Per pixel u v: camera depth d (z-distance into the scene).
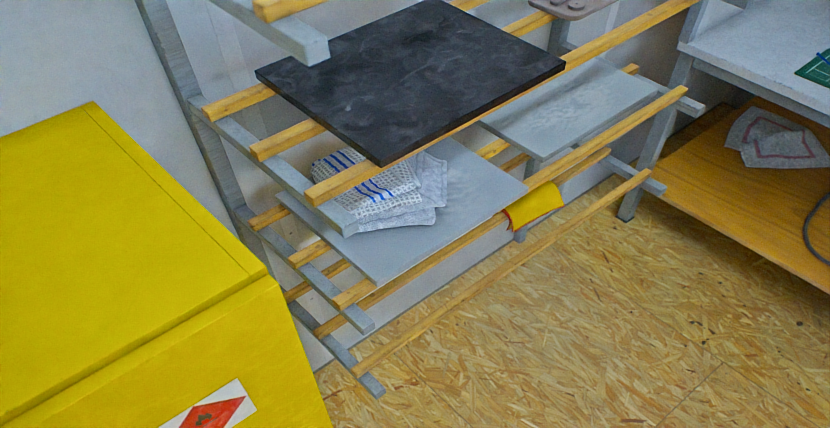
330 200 0.788
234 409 0.778
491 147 1.229
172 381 0.657
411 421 1.750
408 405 1.782
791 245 1.891
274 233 1.108
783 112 2.322
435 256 1.387
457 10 1.029
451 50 0.950
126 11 0.828
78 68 0.836
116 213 0.725
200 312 0.648
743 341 1.910
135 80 0.900
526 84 0.895
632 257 2.136
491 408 1.773
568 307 2.000
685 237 2.194
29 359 0.596
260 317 0.686
